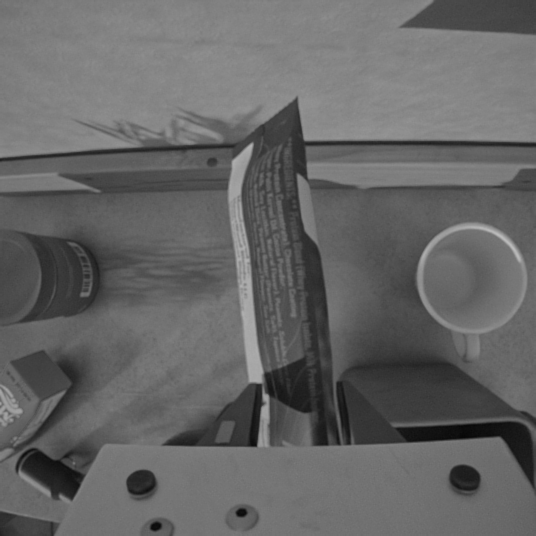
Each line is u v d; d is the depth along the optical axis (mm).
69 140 370
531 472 262
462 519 74
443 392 322
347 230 461
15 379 431
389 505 79
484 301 393
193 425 479
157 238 492
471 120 306
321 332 142
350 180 420
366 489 83
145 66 237
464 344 399
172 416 483
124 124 332
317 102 288
